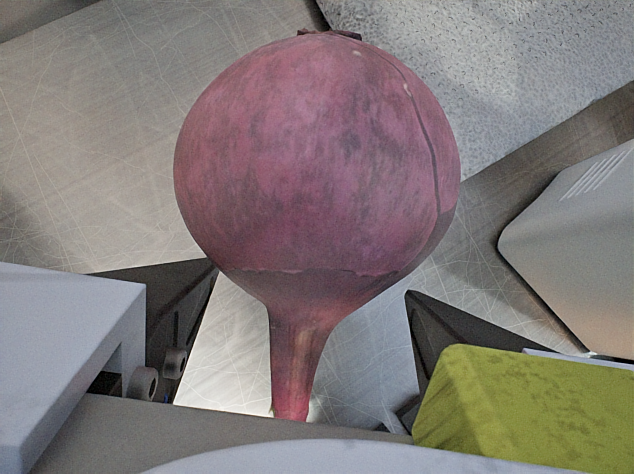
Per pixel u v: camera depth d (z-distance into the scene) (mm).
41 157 204
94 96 212
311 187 75
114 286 56
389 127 78
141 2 222
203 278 99
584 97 225
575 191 187
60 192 203
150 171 210
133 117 213
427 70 211
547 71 224
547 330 227
